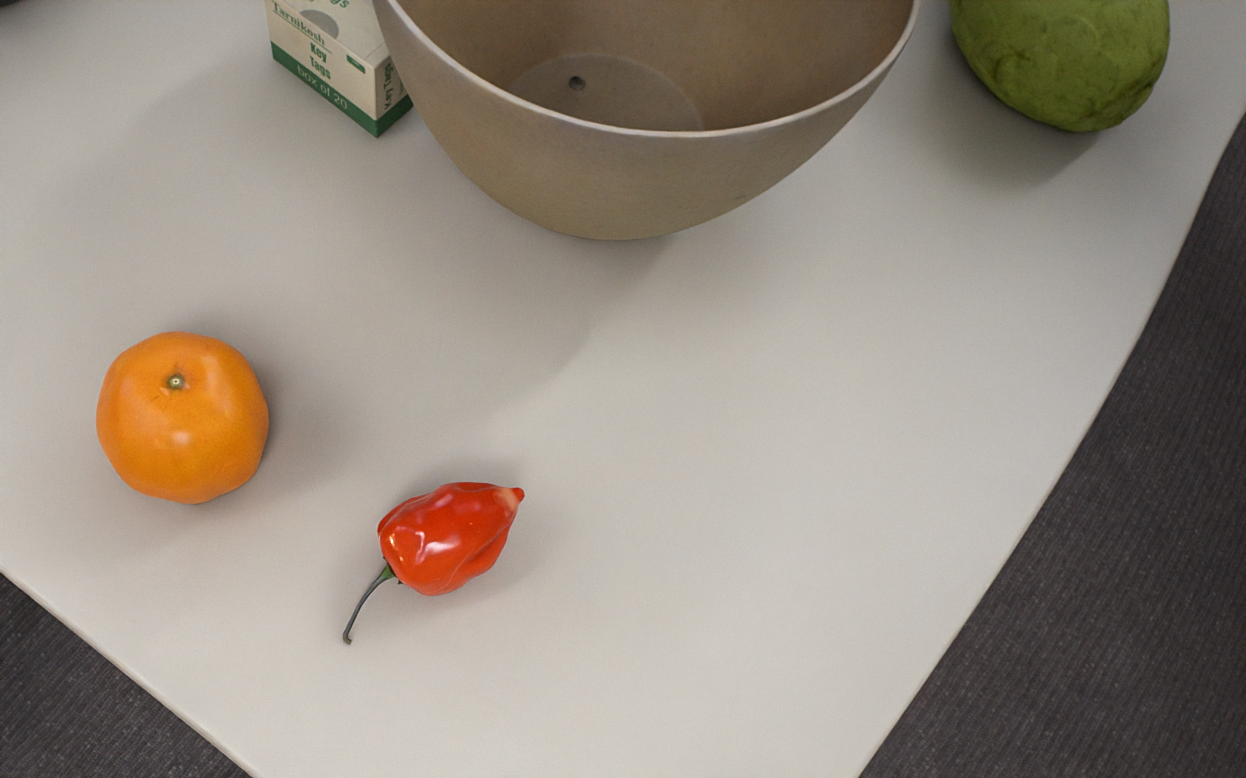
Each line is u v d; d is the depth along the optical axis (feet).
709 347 1.435
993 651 3.814
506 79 1.511
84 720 3.801
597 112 1.509
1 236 1.492
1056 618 3.839
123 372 1.261
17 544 1.382
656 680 1.328
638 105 1.510
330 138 1.522
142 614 1.358
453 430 1.412
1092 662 3.798
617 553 1.368
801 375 1.424
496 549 1.286
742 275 1.460
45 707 3.815
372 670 1.336
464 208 1.491
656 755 1.305
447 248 1.477
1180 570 3.876
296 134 1.524
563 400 1.420
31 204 1.504
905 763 3.723
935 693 3.781
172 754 3.768
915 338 1.435
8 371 1.442
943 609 1.344
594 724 1.316
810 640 1.337
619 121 1.505
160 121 1.534
